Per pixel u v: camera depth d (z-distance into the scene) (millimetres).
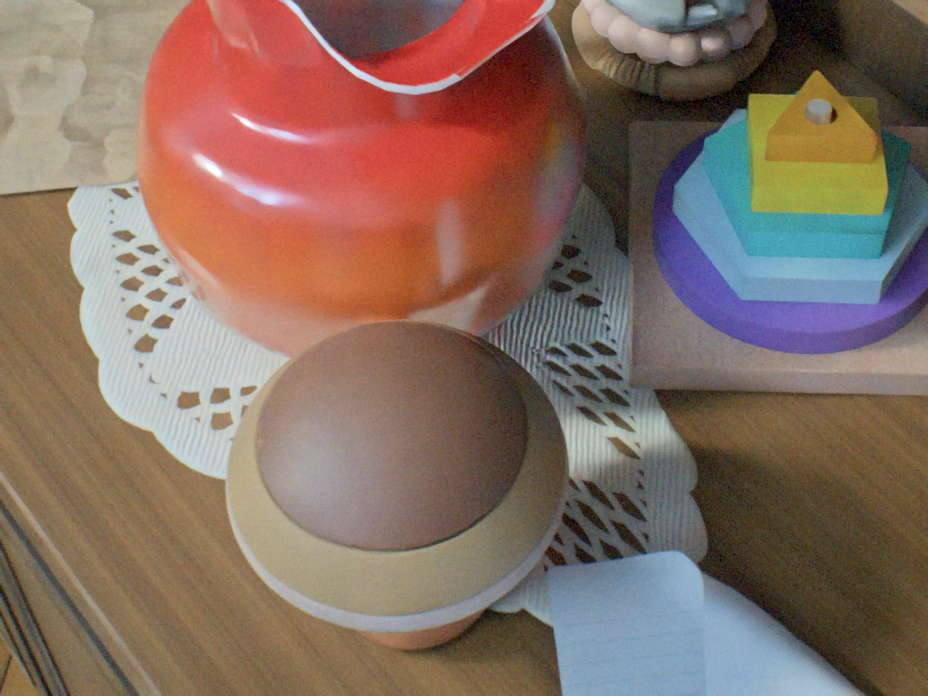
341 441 549
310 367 577
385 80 578
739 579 645
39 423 700
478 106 641
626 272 752
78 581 648
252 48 612
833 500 669
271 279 632
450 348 580
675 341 706
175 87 656
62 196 790
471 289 646
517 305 684
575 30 849
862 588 642
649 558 645
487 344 598
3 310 742
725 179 708
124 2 880
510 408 569
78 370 719
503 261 648
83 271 756
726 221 712
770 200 689
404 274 630
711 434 692
